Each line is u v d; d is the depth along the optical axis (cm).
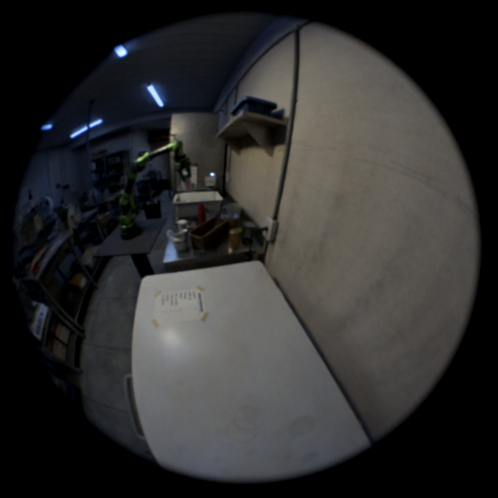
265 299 56.7
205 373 30.3
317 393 24.4
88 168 109.2
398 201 19.1
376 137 18.6
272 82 45.8
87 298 100.5
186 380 27.1
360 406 16.9
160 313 44.4
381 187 22.8
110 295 119.1
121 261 170.5
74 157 146.9
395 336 18.2
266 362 35.1
